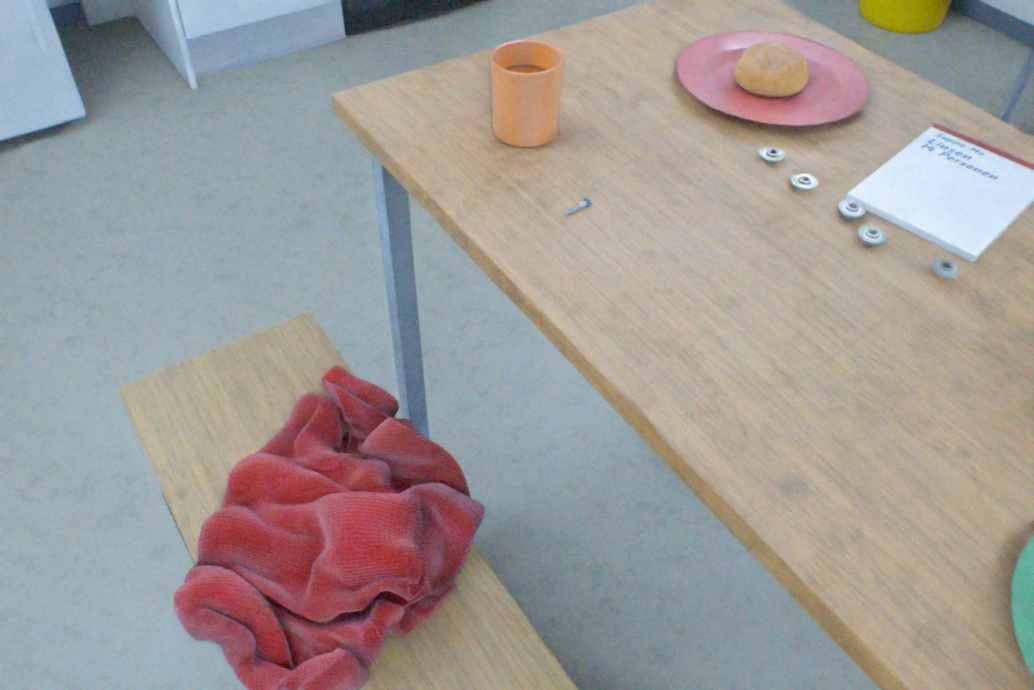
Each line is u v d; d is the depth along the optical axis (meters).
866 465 0.719
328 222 2.151
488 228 0.929
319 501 0.929
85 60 2.705
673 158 1.026
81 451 1.655
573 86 1.138
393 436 0.996
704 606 1.451
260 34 2.662
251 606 0.842
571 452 1.670
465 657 0.895
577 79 1.151
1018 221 0.952
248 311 1.928
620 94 1.126
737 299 0.857
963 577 0.647
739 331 0.826
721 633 1.418
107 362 1.816
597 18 1.276
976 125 1.089
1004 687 0.589
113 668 1.361
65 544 1.514
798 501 0.693
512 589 1.468
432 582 0.934
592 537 1.540
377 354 1.842
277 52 2.725
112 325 1.892
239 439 1.087
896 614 0.626
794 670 1.375
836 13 3.001
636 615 1.438
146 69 2.668
